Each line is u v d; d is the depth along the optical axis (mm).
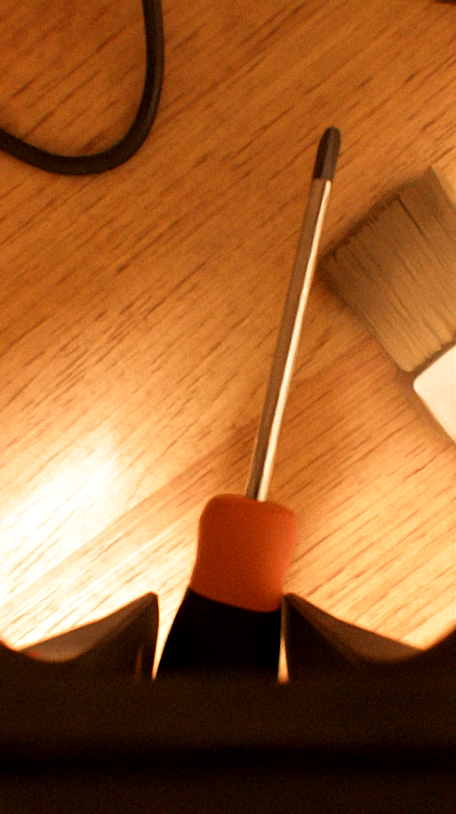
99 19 156
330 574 195
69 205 164
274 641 124
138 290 170
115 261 168
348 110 167
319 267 167
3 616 186
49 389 173
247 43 160
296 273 134
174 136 163
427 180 161
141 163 164
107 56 157
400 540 195
